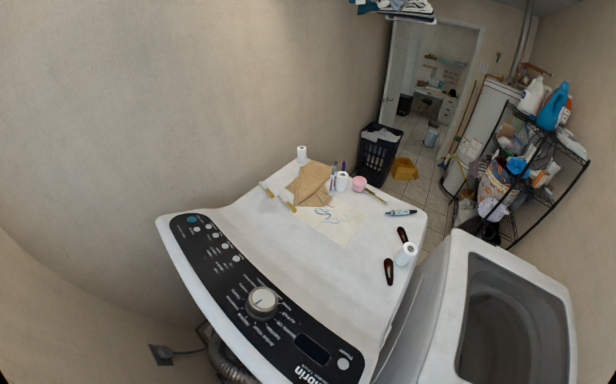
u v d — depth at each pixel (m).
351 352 0.256
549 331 0.189
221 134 0.645
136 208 0.463
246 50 0.556
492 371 0.324
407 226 0.566
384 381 0.303
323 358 0.235
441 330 0.279
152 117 0.414
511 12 0.801
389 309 0.376
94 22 0.165
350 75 1.221
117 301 0.446
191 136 0.548
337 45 0.945
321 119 1.168
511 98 0.950
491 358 0.376
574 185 0.397
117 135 0.347
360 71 1.318
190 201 0.643
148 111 0.397
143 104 0.377
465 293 0.341
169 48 0.360
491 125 1.207
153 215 0.525
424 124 3.690
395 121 3.735
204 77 0.491
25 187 0.139
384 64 1.684
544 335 0.200
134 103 0.354
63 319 0.164
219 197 0.762
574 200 0.381
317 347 0.254
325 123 1.231
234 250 0.432
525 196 0.821
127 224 0.447
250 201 0.677
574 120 0.410
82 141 0.266
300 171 0.800
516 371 0.220
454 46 2.891
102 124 0.300
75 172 0.269
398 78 1.987
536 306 0.281
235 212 0.622
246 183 0.868
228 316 0.262
